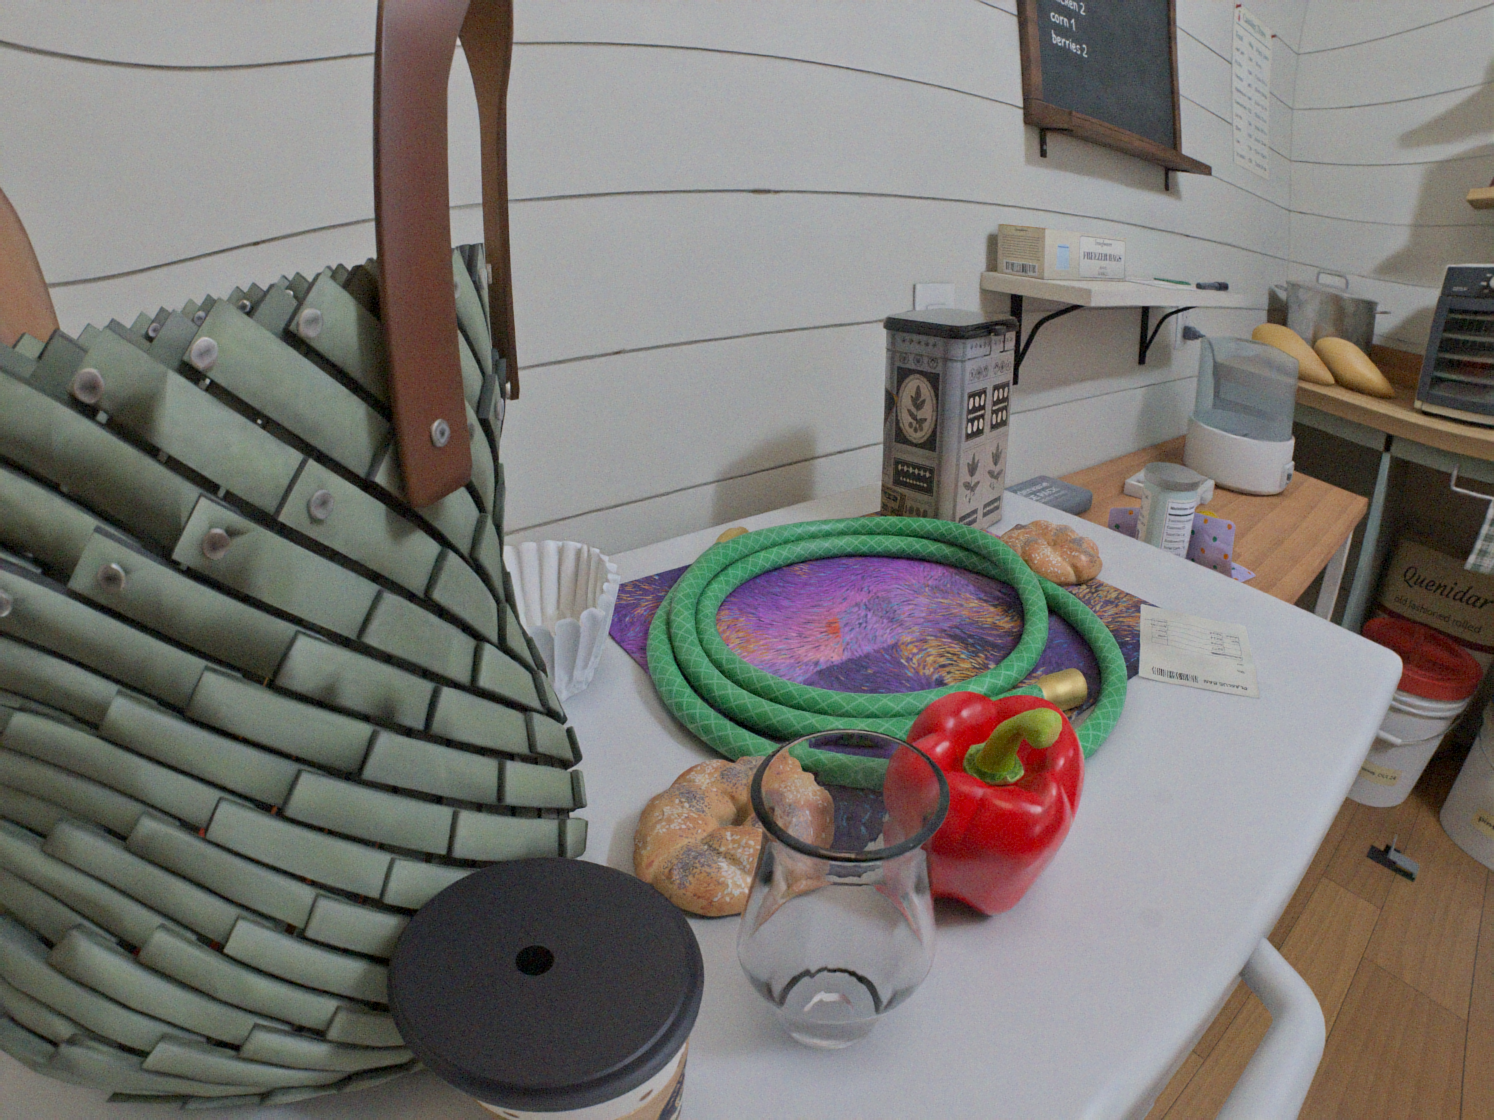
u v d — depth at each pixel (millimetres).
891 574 618
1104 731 402
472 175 561
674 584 609
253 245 477
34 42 352
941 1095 225
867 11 710
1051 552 589
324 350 151
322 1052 176
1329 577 1170
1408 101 1280
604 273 661
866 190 793
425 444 174
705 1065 244
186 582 135
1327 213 1501
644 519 769
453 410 183
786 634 536
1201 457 1145
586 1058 145
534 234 611
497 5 199
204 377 298
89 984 152
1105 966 270
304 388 149
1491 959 984
